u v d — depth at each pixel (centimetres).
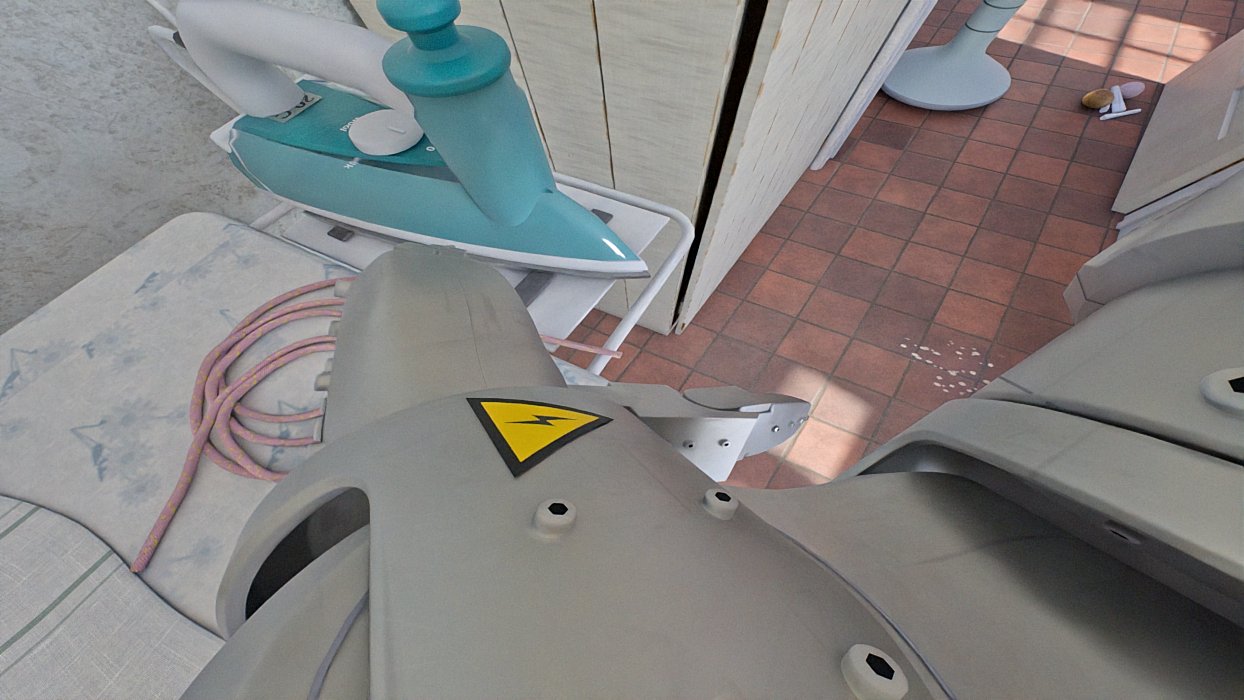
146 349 24.6
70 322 25.9
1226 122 106.6
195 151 43.1
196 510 20.2
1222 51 128.4
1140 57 153.2
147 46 36.3
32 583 19.0
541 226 22.6
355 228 29.0
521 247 24.6
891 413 101.9
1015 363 105.4
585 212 21.8
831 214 130.4
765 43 30.2
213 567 19.0
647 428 5.8
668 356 112.6
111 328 25.4
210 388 22.1
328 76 17.6
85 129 36.2
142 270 27.4
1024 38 162.5
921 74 143.6
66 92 34.2
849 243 125.1
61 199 37.5
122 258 28.0
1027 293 113.8
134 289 26.7
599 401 5.9
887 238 125.0
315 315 24.6
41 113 33.8
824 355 109.7
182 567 19.1
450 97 14.7
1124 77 149.1
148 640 17.7
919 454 7.1
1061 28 163.8
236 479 20.8
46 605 18.6
